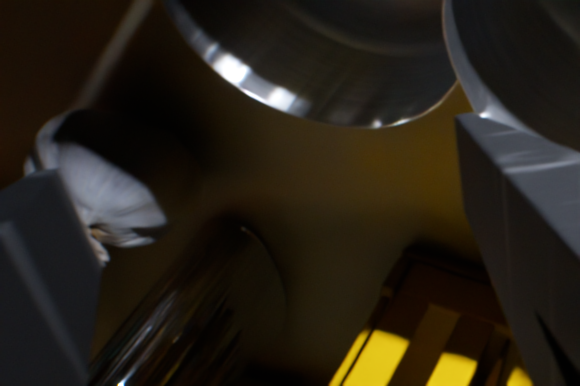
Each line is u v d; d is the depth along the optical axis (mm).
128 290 399
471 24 200
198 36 230
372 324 303
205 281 321
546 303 61
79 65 299
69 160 281
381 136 287
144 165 286
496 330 309
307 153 302
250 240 339
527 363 71
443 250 320
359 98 243
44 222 66
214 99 294
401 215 312
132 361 296
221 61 234
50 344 65
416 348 361
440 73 239
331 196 315
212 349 324
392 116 233
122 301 407
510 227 65
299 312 375
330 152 298
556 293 58
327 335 383
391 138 286
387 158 293
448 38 190
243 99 291
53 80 308
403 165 294
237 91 289
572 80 228
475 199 74
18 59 305
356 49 257
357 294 355
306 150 301
